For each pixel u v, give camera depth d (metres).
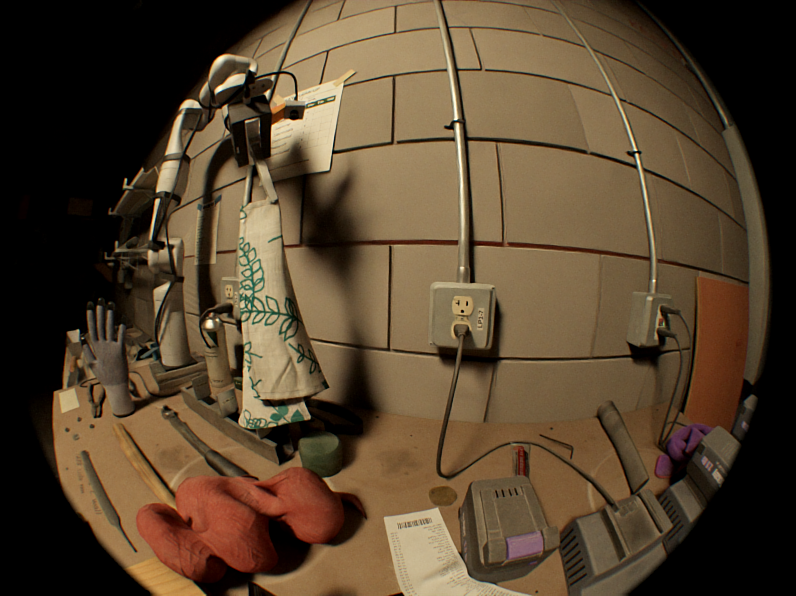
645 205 0.257
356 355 0.461
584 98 0.276
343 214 0.446
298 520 0.142
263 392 0.251
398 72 0.389
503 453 0.299
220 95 0.193
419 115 0.388
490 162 0.362
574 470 0.213
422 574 0.111
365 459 0.306
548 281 0.353
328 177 0.450
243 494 0.159
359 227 0.439
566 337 0.347
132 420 0.215
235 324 0.575
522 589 0.061
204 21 0.887
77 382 0.216
